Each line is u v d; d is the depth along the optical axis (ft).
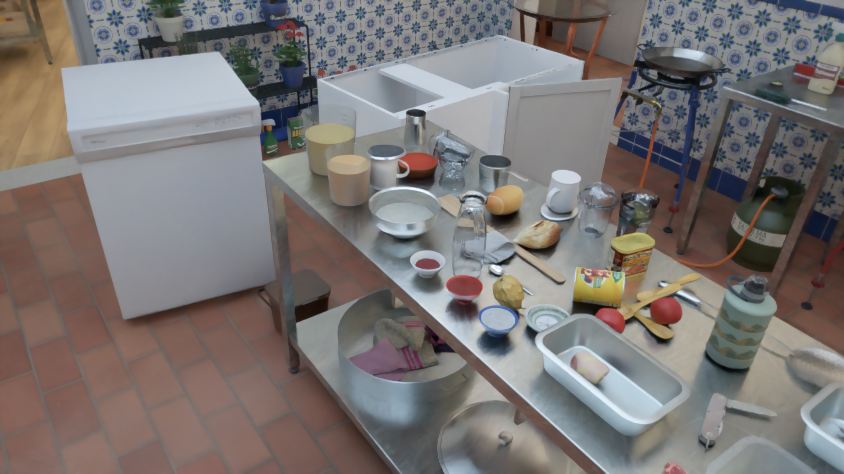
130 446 6.847
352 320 7.538
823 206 10.591
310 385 7.662
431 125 7.203
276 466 6.696
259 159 7.935
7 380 7.572
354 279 9.443
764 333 3.953
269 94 11.978
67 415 7.167
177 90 7.713
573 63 9.945
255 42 12.675
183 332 8.366
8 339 8.152
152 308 8.322
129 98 7.452
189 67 8.412
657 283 4.843
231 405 7.364
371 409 6.531
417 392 6.520
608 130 9.827
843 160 10.133
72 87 7.684
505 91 8.995
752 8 10.571
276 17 12.065
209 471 6.619
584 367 3.927
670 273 4.957
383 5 13.980
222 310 8.760
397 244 5.171
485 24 15.877
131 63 8.469
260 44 12.755
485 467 5.855
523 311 4.514
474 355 4.146
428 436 6.269
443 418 6.463
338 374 6.925
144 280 8.066
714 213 11.414
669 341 4.300
